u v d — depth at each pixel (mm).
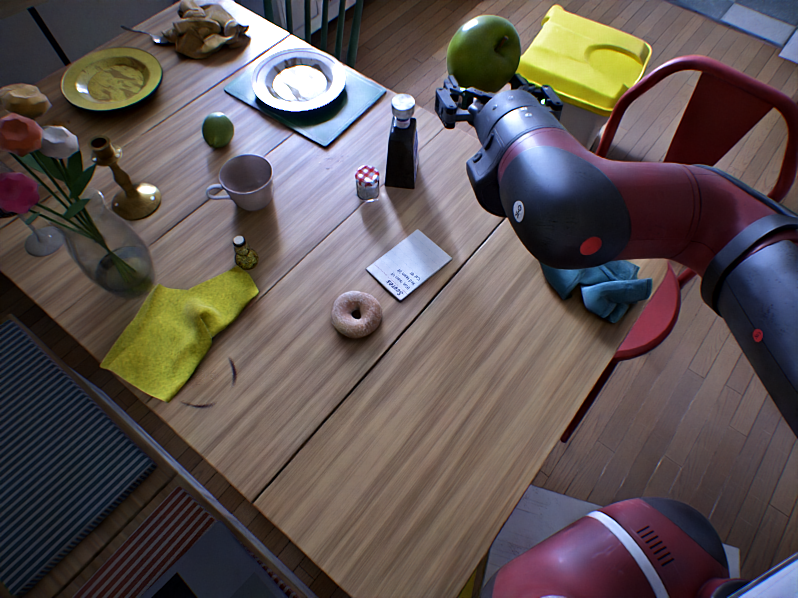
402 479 782
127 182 964
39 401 1097
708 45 2496
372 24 2519
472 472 790
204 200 1027
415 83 2324
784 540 1455
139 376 847
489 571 893
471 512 763
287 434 810
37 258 953
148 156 1078
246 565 945
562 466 1535
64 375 1126
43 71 1813
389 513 759
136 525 1019
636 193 433
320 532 745
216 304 912
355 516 756
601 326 915
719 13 2619
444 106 600
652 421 1607
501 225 1015
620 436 1582
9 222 991
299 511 757
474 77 648
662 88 2344
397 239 993
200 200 1027
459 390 851
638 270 925
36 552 963
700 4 2652
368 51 2422
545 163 449
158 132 1112
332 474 783
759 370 393
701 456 1559
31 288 923
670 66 1087
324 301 924
